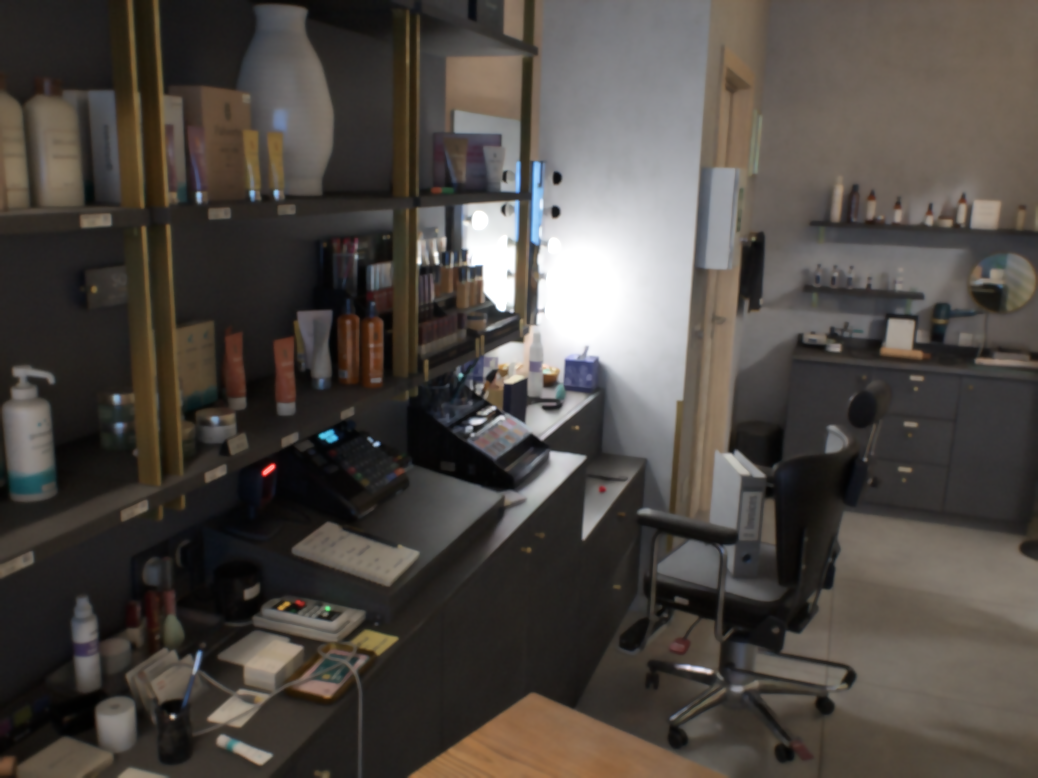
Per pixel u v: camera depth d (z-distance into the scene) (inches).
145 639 64.47
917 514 193.14
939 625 148.35
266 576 70.71
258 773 50.98
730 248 136.19
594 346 143.38
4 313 53.52
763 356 210.77
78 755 51.14
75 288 58.22
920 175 192.74
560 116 137.86
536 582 95.13
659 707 123.37
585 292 142.10
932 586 162.51
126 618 62.93
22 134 43.91
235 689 59.00
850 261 200.60
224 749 52.97
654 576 110.77
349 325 75.33
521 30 128.19
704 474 193.99
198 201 53.87
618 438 145.16
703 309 149.06
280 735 54.41
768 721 114.06
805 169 199.80
